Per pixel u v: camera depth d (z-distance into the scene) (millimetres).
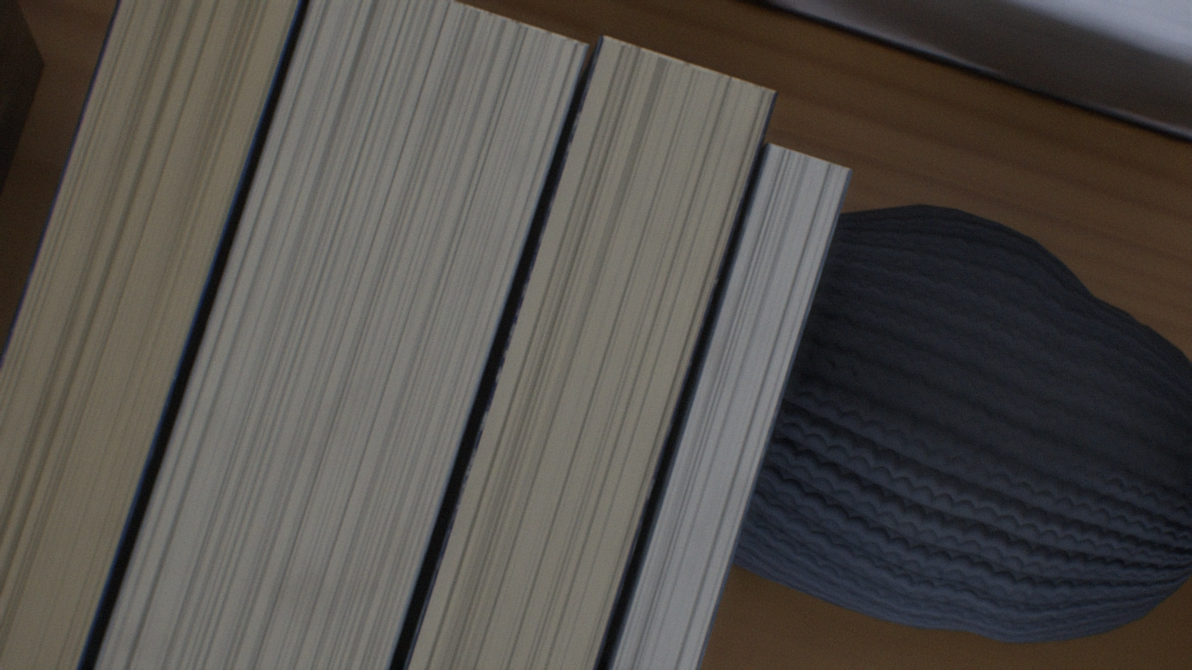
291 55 503
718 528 489
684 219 493
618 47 494
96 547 481
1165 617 674
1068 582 618
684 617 487
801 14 682
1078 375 617
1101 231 680
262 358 486
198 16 490
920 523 610
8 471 481
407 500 486
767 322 492
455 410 487
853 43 680
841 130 678
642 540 495
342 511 485
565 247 491
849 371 610
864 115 678
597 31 675
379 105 491
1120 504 614
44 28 667
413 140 490
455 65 492
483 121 492
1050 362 618
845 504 611
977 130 680
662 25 677
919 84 680
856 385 609
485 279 489
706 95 495
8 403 482
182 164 487
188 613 482
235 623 482
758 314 492
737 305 492
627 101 494
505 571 486
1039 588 616
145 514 482
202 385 485
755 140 495
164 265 486
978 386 612
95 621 480
